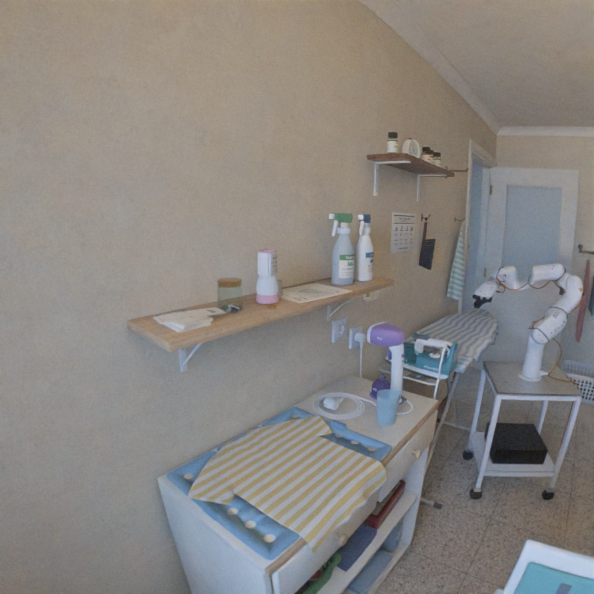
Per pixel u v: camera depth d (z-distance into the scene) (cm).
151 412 77.3
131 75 61.8
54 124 51.8
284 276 110.7
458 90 218.4
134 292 71.5
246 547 61.0
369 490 83.0
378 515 114.9
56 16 46.0
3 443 48.9
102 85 57.5
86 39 52.1
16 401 51.4
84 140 57.2
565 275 172.7
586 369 304.7
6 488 48.5
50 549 54.7
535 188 299.7
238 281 79.7
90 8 50.6
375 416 115.4
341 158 125.9
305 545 65.4
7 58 41.5
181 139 75.0
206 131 80.0
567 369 315.7
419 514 166.8
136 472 74.2
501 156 326.8
